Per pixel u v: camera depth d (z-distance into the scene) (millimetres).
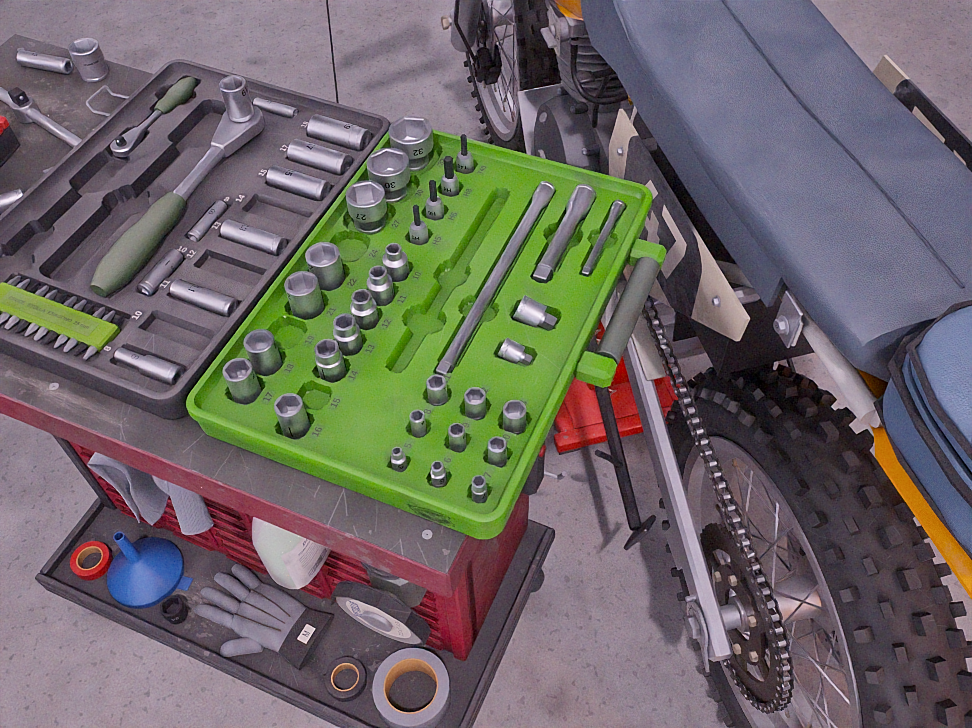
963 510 642
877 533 978
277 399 739
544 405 761
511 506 723
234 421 762
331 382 790
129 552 1432
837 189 854
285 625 1425
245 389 763
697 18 1049
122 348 808
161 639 1443
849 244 811
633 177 1113
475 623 1384
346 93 2557
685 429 1359
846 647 1026
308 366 794
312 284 828
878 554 971
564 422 1846
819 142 903
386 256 841
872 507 989
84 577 1499
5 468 1859
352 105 2525
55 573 1518
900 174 863
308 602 1474
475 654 1416
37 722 1559
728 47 1015
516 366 787
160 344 813
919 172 864
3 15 2821
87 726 1552
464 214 900
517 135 2046
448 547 721
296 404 751
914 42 2616
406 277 858
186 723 1550
